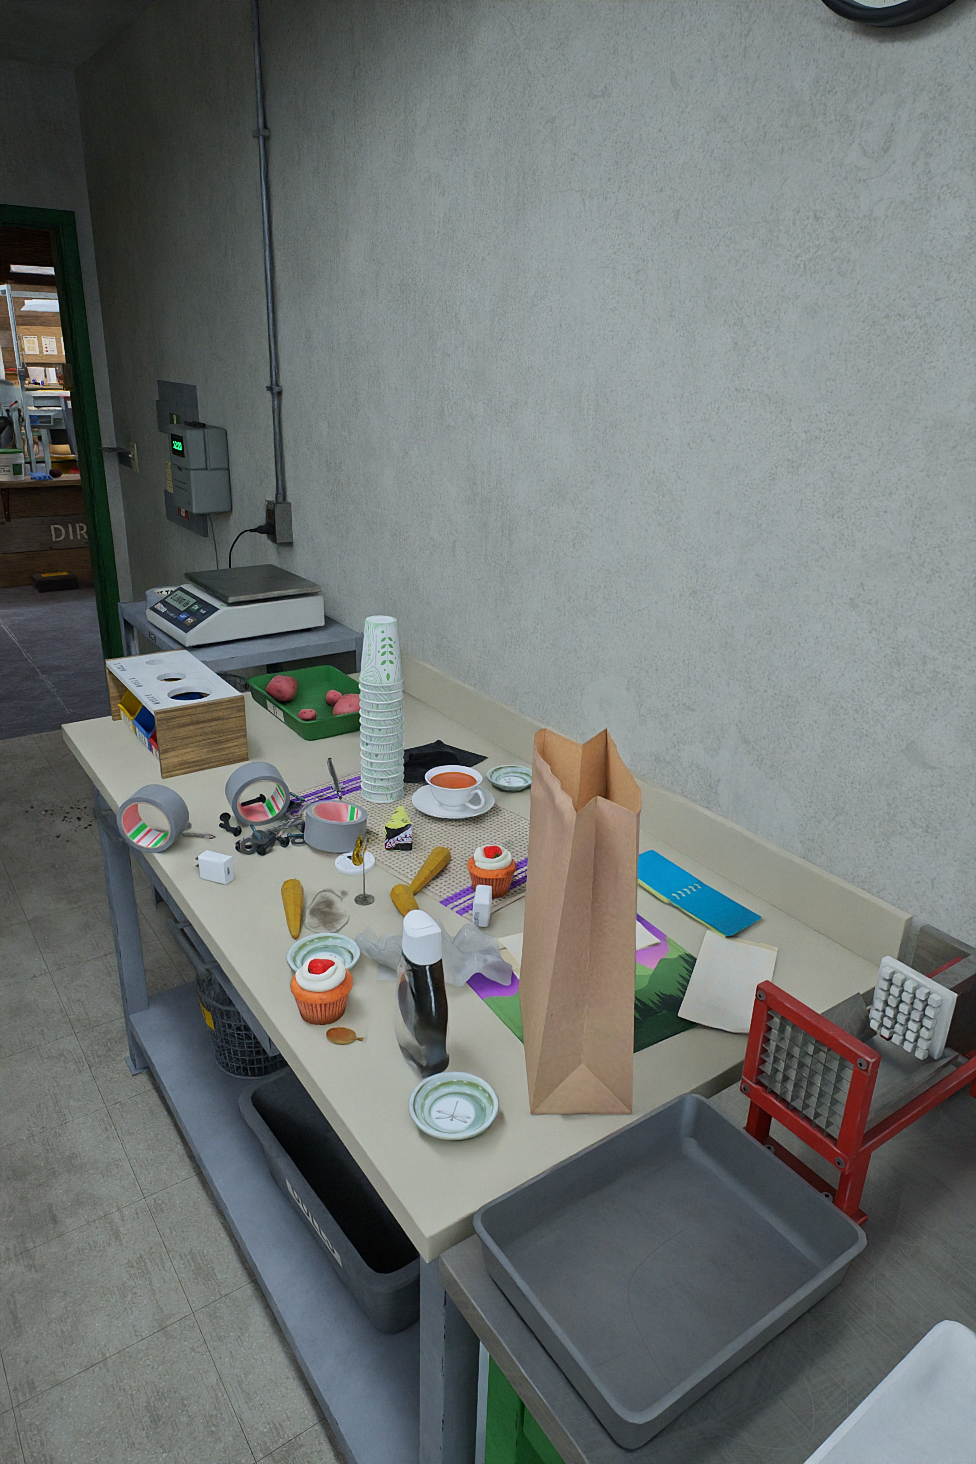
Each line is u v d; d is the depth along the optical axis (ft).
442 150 5.882
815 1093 2.906
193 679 6.264
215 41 8.236
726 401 4.455
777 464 4.288
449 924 4.489
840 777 4.328
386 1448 4.556
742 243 4.219
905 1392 2.477
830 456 4.058
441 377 6.362
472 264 5.851
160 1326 5.650
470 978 4.094
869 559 3.998
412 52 5.945
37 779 12.538
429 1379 3.485
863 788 4.238
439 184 5.974
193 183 9.237
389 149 6.357
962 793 3.853
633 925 3.101
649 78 4.468
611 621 5.418
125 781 5.822
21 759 13.110
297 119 7.308
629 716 5.445
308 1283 5.343
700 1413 2.448
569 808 3.002
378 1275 4.757
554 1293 2.738
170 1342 5.562
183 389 10.550
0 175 11.572
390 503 7.250
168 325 10.596
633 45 4.509
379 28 6.188
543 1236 2.911
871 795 4.210
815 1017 2.852
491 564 6.295
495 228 5.604
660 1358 2.571
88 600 21.127
